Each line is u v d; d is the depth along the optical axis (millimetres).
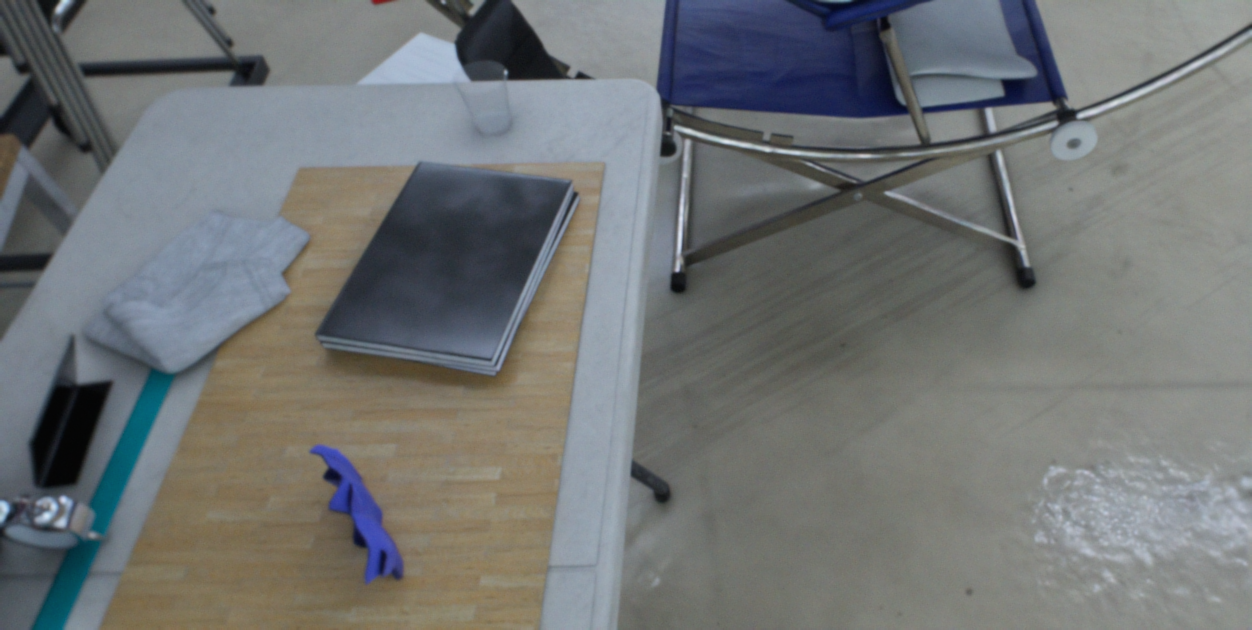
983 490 1575
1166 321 1800
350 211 943
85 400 802
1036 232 1943
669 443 1630
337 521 733
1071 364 1736
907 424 1655
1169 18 2420
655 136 1027
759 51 1712
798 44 1738
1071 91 2230
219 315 836
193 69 2072
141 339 811
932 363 1736
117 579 706
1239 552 1507
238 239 908
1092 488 1578
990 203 1994
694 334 1776
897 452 1620
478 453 772
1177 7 2451
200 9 1892
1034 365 1734
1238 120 2169
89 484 755
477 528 730
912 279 1862
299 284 884
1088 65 2293
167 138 1016
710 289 1844
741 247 1913
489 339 809
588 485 757
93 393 806
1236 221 1966
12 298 1828
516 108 1046
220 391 808
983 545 1514
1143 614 1444
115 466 765
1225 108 2196
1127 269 1881
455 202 912
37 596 697
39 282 891
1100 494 1571
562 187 925
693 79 1642
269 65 2286
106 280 890
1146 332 1783
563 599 698
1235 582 1476
